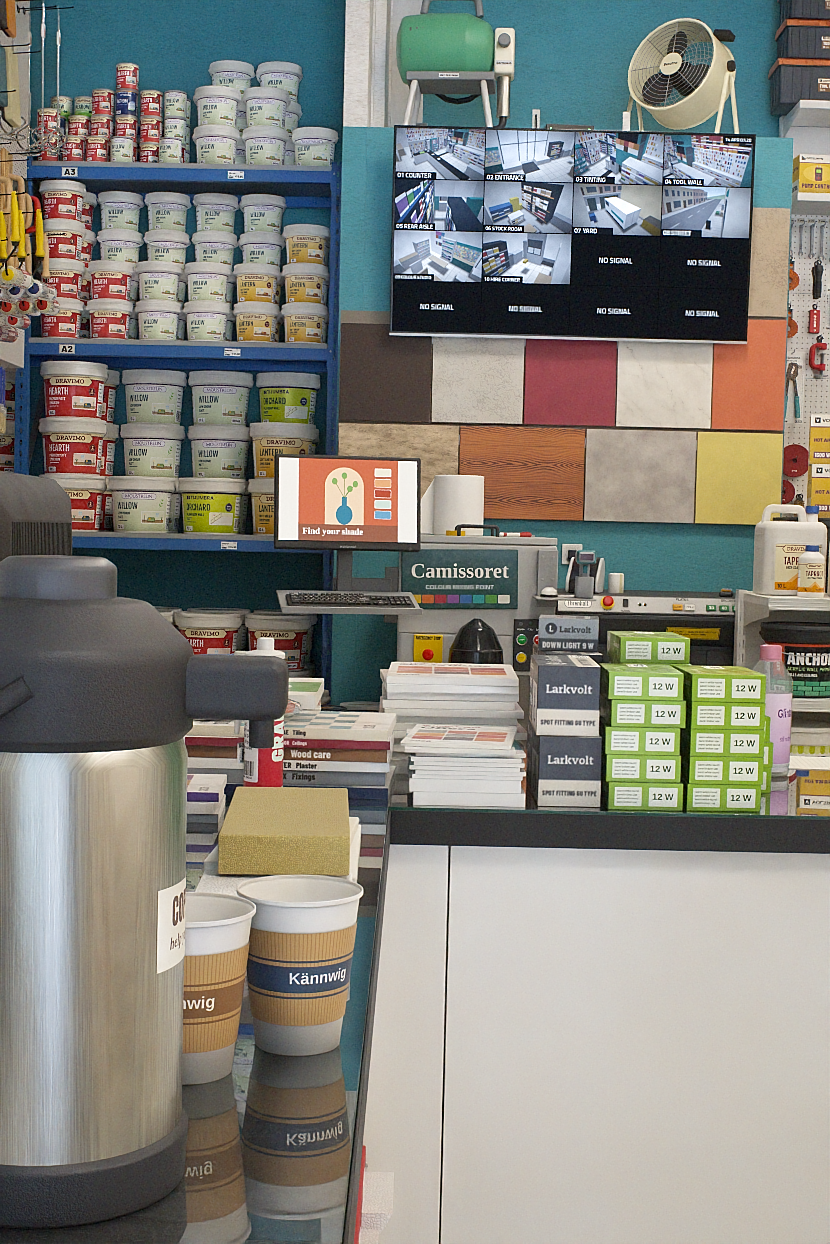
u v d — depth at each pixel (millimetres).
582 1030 2210
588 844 2165
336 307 7157
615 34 7724
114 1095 855
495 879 2198
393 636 6769
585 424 6689
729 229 6560
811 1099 2216
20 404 7183
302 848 1612
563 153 6524
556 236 6566
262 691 885
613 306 6601
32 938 834
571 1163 2221
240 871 1610
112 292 7179
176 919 890
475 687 2469
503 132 6515
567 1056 2212
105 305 7160
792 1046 2211
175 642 879
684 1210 2225
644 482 6702
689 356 6672
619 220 6557
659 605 6047
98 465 7323
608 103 7743
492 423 6718
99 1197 850
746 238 6565
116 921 849
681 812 2231
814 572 5563
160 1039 878
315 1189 929
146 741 855
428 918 2202
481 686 2469
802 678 5590
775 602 5522
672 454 6695
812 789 2460
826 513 6069
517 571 5873
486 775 2181
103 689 834
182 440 7839
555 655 2374
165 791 871
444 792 2185
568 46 7727
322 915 1121
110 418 7607
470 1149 2220
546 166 6531
